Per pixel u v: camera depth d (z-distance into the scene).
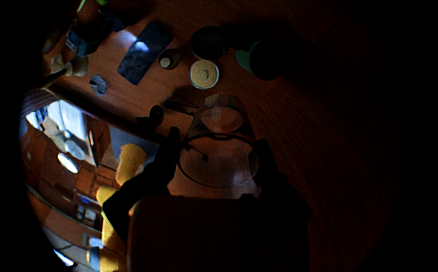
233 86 0.290
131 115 0.295
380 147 0.051
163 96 0.279
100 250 0.118
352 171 0.091
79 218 0.804
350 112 0.114
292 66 0.257
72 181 1.086
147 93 0.263
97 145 0.887
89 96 0.209
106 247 0.155
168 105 0.272
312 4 0.099
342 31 0.100
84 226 0.717
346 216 0.070
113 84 0.217
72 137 0.627
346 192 0.088
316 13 0.119
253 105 0.340
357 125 0.099
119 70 0.193
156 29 0.156
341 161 0.114
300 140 0.193
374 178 0.050
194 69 0.231
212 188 0.351
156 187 0.061
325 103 0.163
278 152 0.225
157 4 0.117
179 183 0.573
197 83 0.257
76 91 0.176
